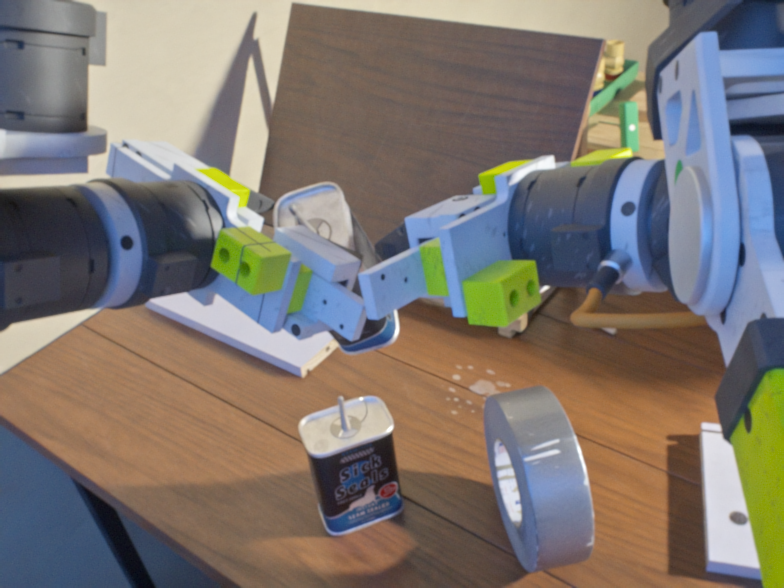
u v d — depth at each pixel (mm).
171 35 933
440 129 880
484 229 332
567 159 796
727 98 278
